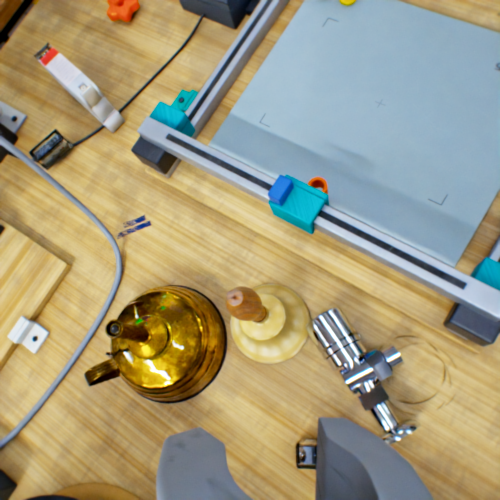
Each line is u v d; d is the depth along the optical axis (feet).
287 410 1.483
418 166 1.535
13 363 1.740
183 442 0.610
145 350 1.404
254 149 1.684
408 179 1.531
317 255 1.553
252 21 1.780
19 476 1.620
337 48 1.719
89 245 1.801
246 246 1.659
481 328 1.236
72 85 1.692
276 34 1.819
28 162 1.480
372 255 1.325
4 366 1.745
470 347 1.379
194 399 1.557
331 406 1.458
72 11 2.146
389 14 1.708
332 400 1.462
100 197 1.847
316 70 1.714
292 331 1.471
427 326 1.437
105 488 1.535
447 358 1.421
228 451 1.490
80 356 1.688
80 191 1.876
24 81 2.098
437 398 1.398
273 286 1.570
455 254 1.437
